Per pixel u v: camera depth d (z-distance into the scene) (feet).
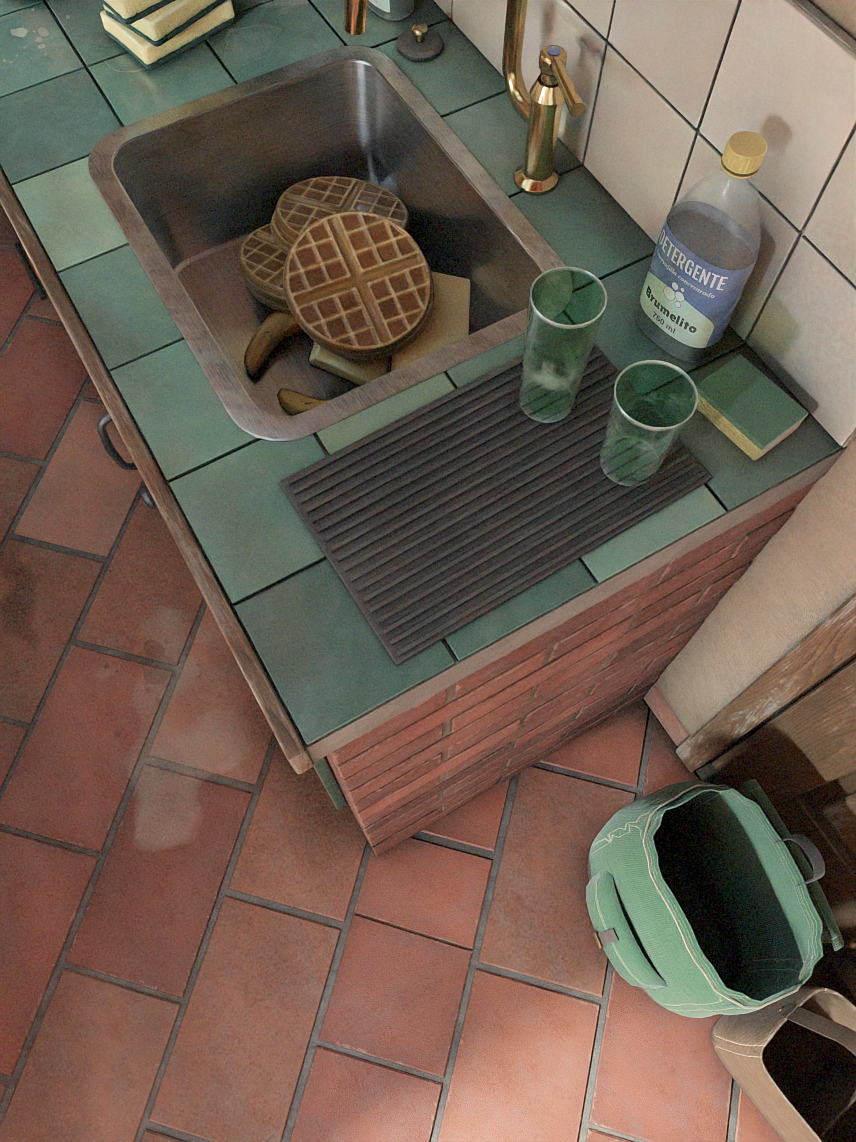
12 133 3.434
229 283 3.922
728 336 3.016
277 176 3.876
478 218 3.376
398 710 2.625
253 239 3.774
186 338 3.008
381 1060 4.710
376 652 2.542
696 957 3.850
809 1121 4.254
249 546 2.686
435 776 3.900
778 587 3.610
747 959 4.628
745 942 4.669
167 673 5.601
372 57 3.604
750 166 2.341
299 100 3.644
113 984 4.860
